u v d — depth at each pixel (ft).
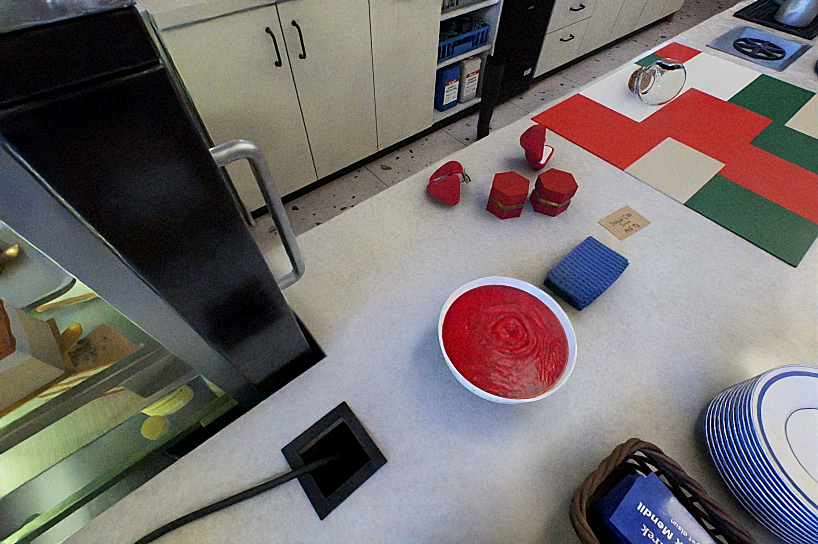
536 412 1.239
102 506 1.856
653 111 2.383
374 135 6.036
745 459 1.003
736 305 1.508
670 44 3.013
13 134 0.446
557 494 1.097
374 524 1.045
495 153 2.095
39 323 1.012
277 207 0.987
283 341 1.156
